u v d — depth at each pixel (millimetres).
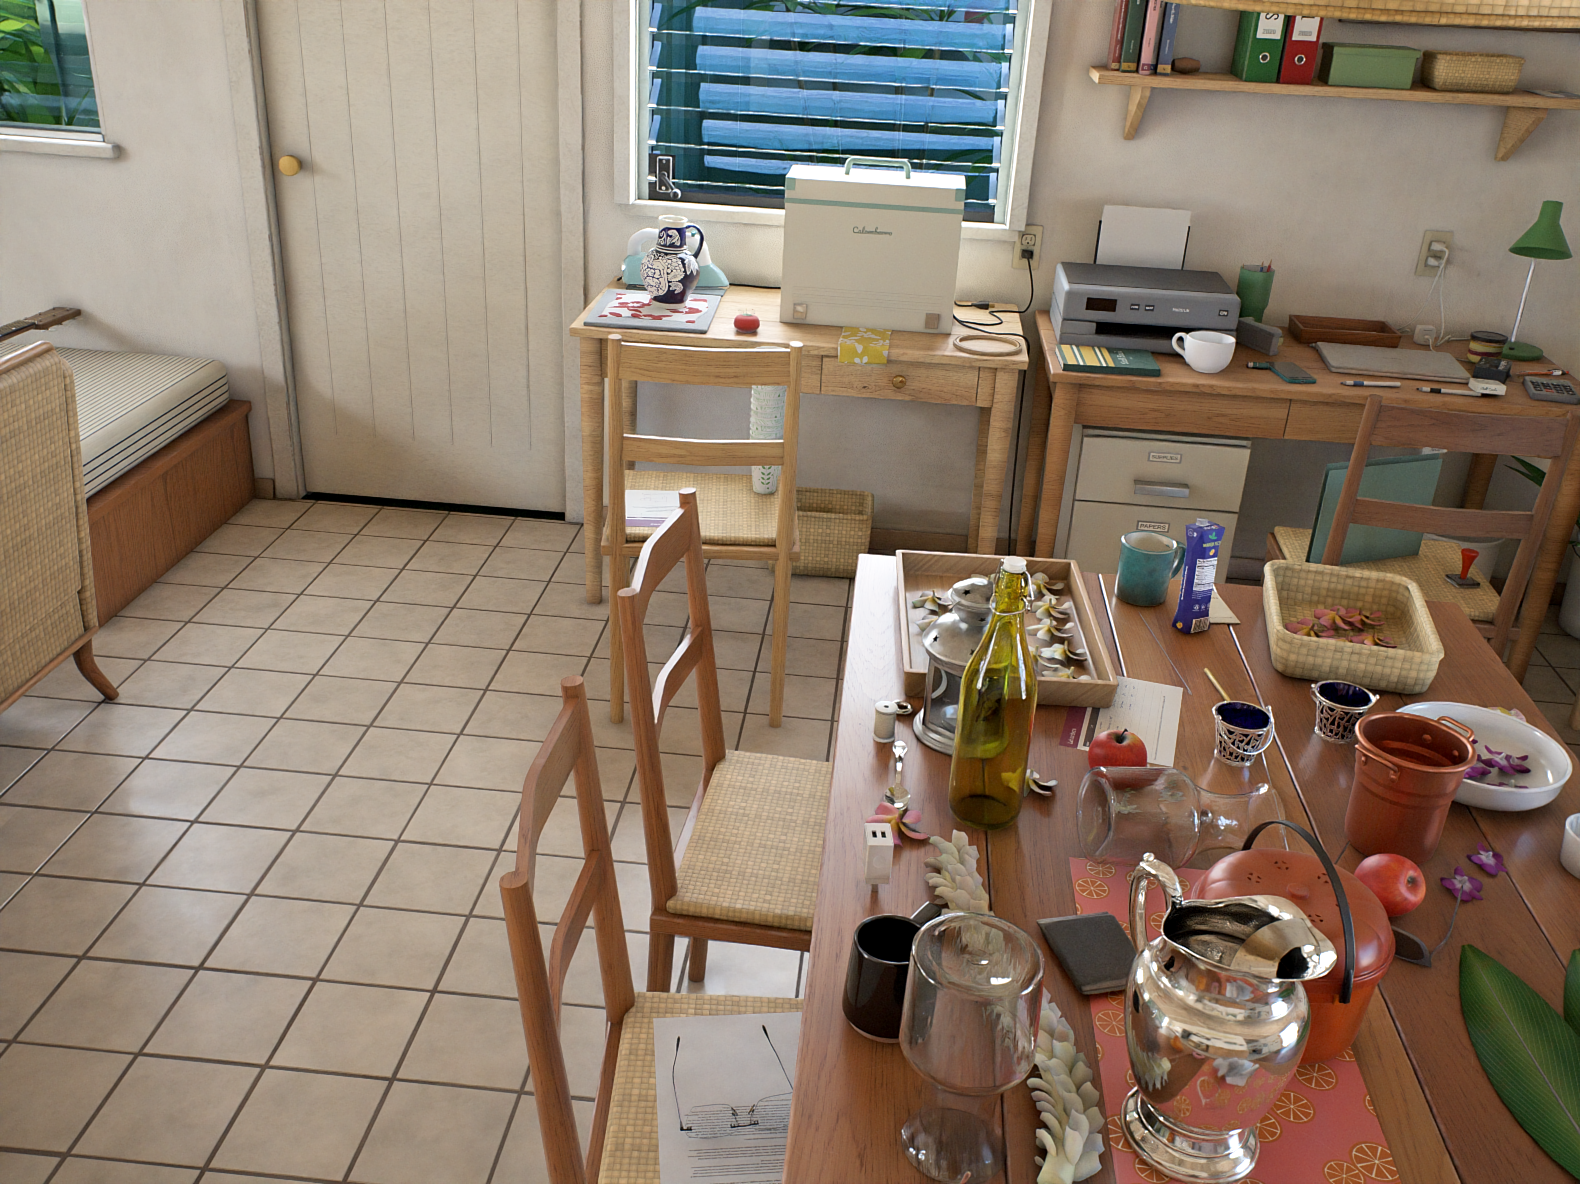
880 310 3567
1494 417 2710
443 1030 2359
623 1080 1664
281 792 2951
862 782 1711
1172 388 3346
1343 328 3805
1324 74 3495
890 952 1364
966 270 3891
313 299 4135
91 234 4074
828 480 4179
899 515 4205
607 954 1731
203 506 4028
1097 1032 1344
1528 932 1517
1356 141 3668
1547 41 3536
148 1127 2151
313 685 3350
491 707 3299
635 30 3713
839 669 3550
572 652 3559
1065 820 1660
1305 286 3828
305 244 4070
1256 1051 1110
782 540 3096
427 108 3883
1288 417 3391
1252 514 4105
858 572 2257
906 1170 1186
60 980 2426
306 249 4076
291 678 3375
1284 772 1780
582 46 3742
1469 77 3414
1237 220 3774
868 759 1758
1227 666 2029
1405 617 2154
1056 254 3852
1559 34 3528
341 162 3965
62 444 2915
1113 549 3585
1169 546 2204
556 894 2692
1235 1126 1157
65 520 2972
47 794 2906
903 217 3469
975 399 3493
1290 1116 1262
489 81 3839
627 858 2804
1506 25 1255
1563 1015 1402
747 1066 1694
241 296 4109
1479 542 3867
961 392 3489
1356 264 3793
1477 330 3837
